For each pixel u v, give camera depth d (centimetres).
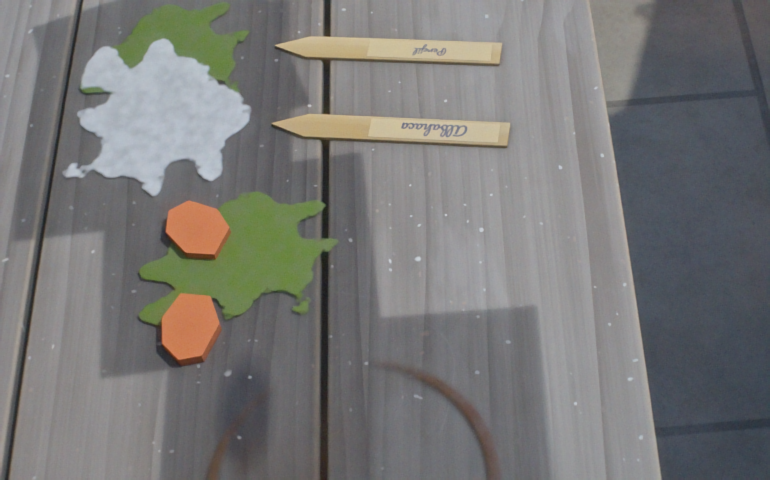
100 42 83.8
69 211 76.1
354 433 65.9
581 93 77.1
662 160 183.6
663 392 162.9
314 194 74.9
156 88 80.7
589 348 67.3
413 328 69.1
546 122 76.1
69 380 69.4
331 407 66.9
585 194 72.9
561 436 64.6
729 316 168.0
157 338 70.4
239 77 80.7
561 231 71.6
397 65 79.9
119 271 73.2
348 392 67.3
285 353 69.0
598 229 71.4
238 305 70.9
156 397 68.3
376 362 68.1
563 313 68.6
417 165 75.3
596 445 64.1
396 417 66.2
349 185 75.0
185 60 81.8
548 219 72.1
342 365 68.2
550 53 79.1
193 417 67.4
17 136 79.9
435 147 75.9
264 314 70.5
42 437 67.6
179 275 72.4
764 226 175.4
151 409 67.9
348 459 65.1
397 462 64.7
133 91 80.8
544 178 73.8
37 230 75.7
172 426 67.2
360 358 68.4
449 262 71.2
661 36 197.0
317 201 74.3
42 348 70.8
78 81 82.1
